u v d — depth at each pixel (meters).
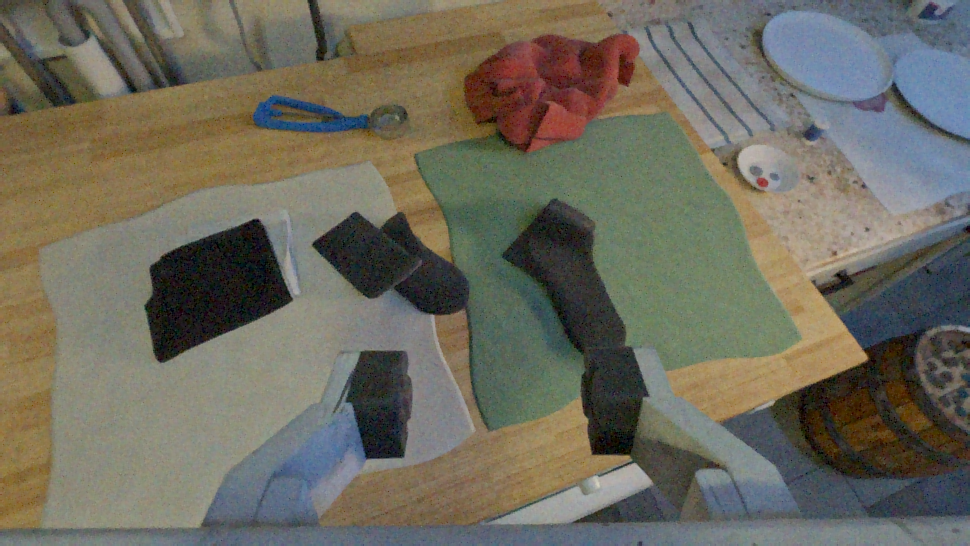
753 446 1.589
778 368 0.622
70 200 0.658
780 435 1.613
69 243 0.627
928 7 1.127
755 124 0.936
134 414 0.536
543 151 0.765
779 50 1.052
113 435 0.524
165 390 0.551
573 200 0.723
